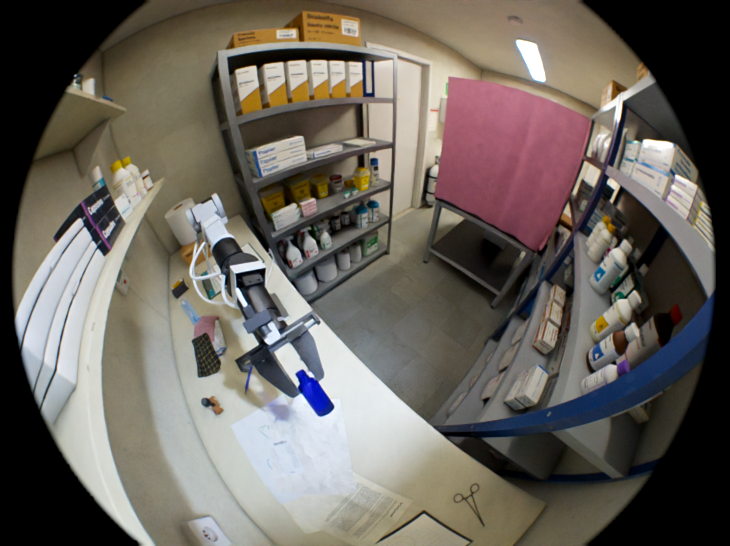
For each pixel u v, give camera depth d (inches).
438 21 26.24
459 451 14.10
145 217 27.93
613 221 17.61
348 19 19.13
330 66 27.47
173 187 30.67
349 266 75.38
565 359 10.70
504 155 35.60
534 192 35.18
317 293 68.28
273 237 44.26
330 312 67.62
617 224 16.94
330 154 43.16
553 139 23.87
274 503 9.99
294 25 17.41
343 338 61.08
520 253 82.11
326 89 31.16
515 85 63.28
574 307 13.94
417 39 40.37
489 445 15.95
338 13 22.47
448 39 39.92
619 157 10.33
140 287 19.07
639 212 13.05
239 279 11.36
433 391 48.52
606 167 12.05
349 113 51.50
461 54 54.64
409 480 12.57
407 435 16.11
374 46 36.65
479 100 31.09
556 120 20.43
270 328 10.04
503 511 7.07
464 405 30.80
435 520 8.52
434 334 60.69
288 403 18.54
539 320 26.87
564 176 26.25
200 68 17.07
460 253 72.39
